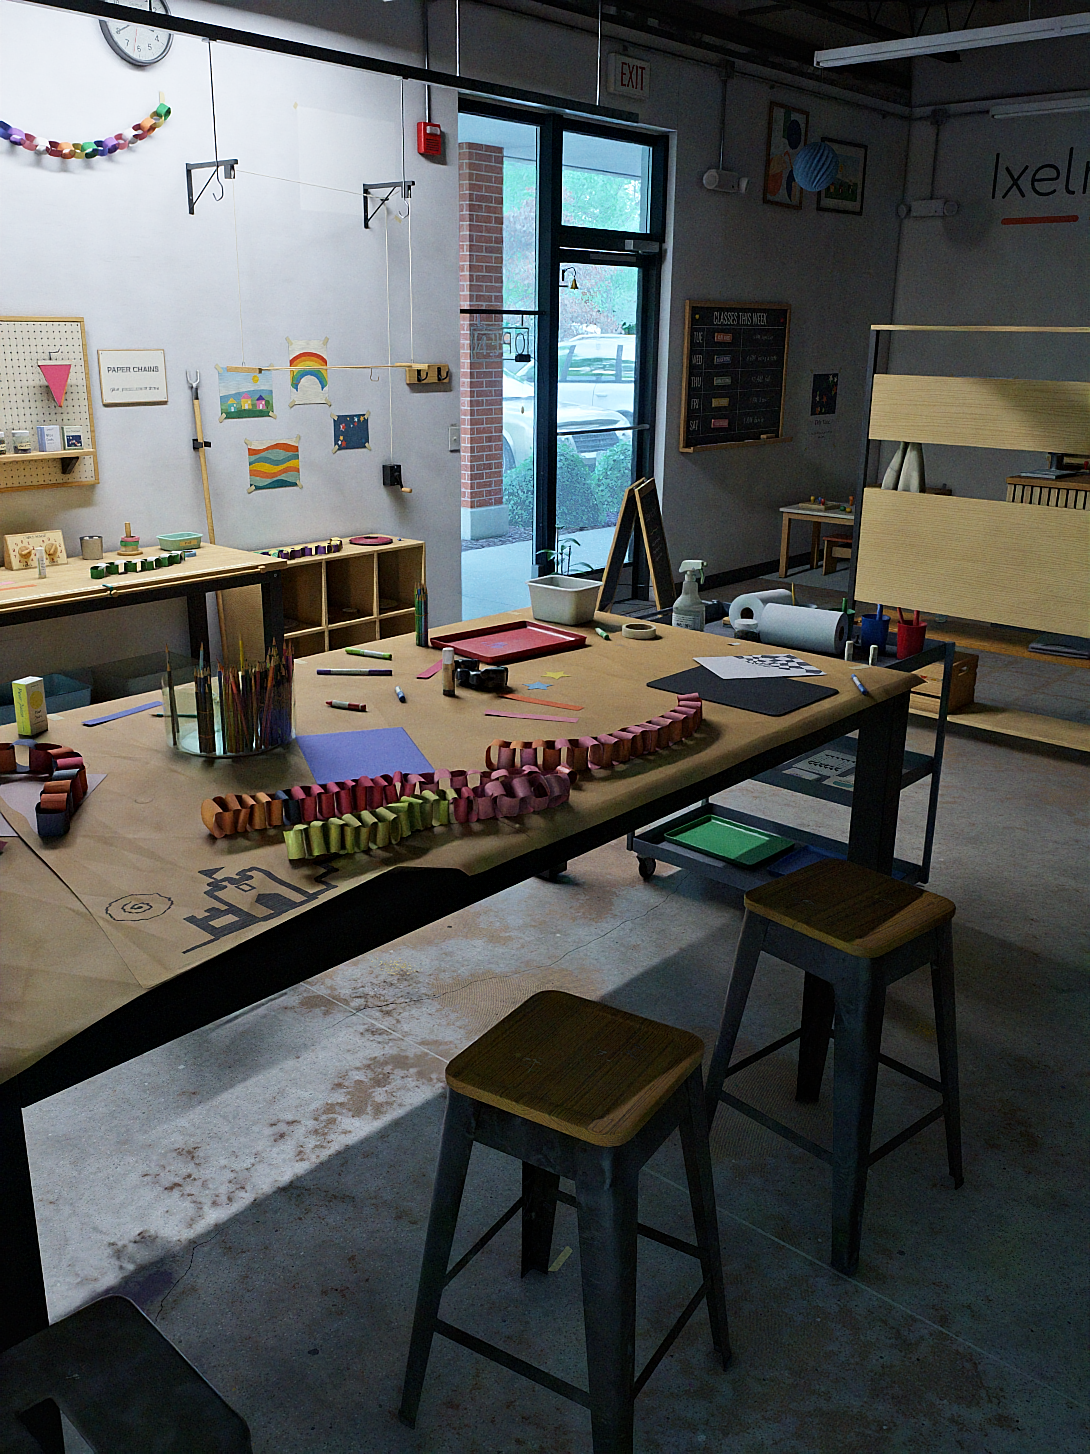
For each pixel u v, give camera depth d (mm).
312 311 5777
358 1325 2290
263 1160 2734
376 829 2083
